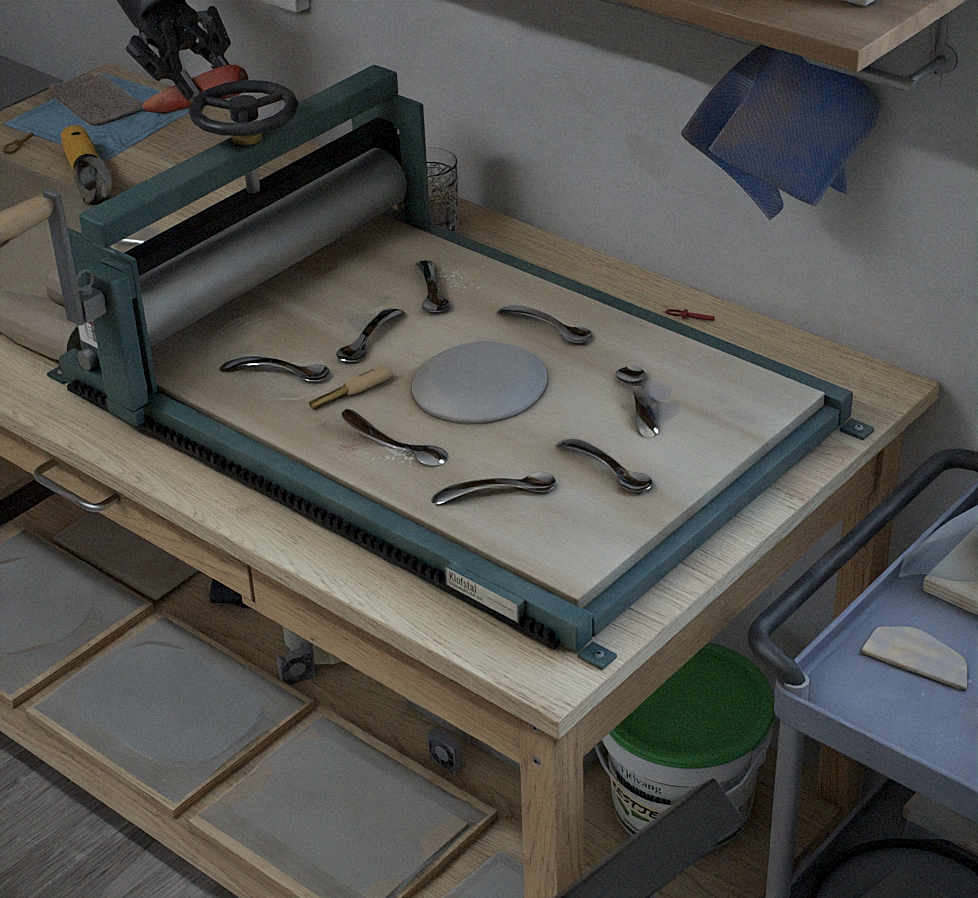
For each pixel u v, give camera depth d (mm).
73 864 2785
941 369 2204
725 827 954
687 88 2250
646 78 2284
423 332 2227
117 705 2722
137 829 2835
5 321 2283
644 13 2127
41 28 3062
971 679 1863
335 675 2796
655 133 2317
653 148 2330
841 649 1903
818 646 1884
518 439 2051
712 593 1926
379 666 1992
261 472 2049
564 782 1882
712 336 2211
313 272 2343
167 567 2988
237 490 2068
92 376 2187
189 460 2115
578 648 1834
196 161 2156
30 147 2732
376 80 2311
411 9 2489
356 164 2361
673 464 2007
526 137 2464
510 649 1851
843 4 1827
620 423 2069
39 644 2832
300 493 2019
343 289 2309
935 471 2069
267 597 2075
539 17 2350
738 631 2656
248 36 2733
